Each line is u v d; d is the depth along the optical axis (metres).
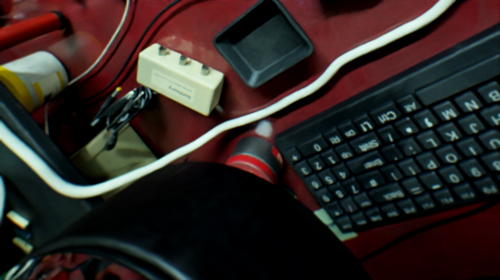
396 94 0.249
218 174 0.050
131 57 0.359
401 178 0.260
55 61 0.408
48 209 0.297
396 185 0.263
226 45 0.296
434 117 0.236
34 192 0.295
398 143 0.253
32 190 0.295
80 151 0.341
